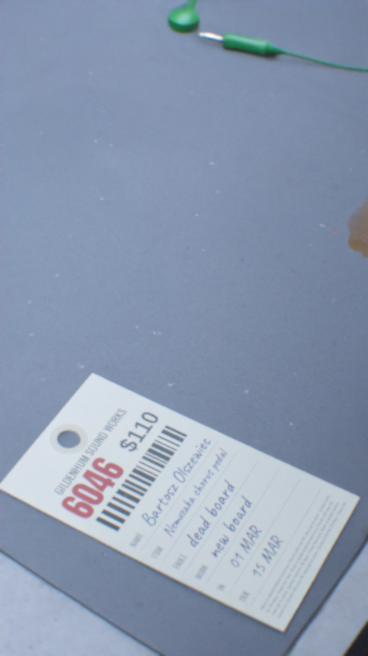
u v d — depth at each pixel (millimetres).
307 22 801
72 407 538
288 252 627
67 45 755
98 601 468
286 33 788
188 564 483
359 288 611
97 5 796
